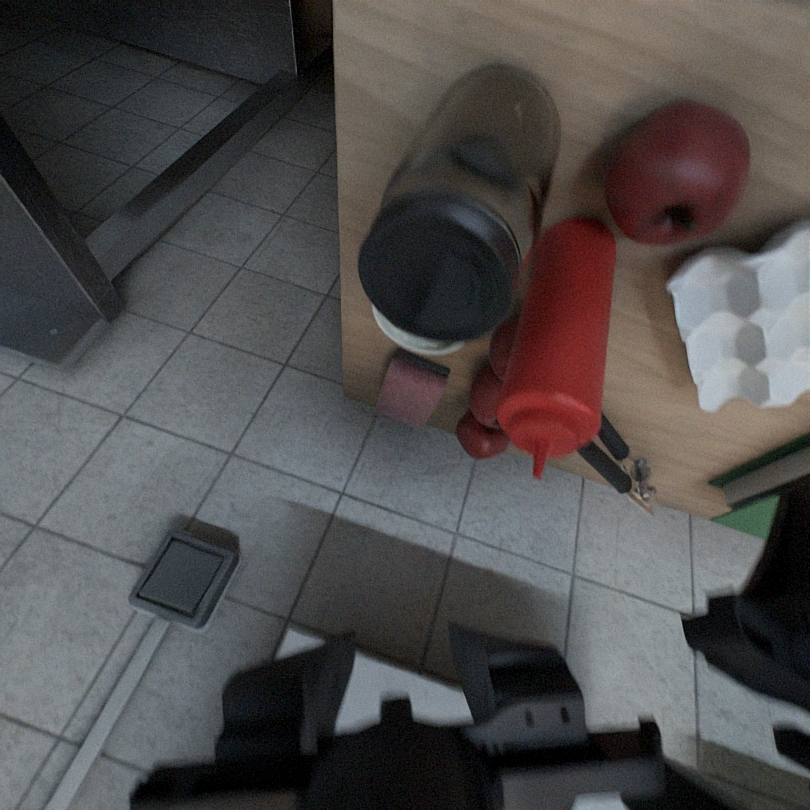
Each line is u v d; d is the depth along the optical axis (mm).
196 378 595
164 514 499
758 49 205
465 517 544
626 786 134
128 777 383
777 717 474
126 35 927
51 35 997
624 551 548
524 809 154
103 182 770
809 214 254
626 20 210
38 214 462
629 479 457
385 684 324
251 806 132
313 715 162
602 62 226
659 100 232
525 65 237
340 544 508
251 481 532
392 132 288
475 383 425
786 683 122
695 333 332
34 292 592
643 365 389
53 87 895
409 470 566
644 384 409
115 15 901
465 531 535
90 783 378
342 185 332
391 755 116
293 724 151
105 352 597
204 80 984
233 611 459
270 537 502
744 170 203
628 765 135
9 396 547
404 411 517
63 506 490
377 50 252
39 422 535
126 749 392
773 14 194
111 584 457
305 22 1009
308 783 141
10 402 544
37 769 378
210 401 580
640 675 478
